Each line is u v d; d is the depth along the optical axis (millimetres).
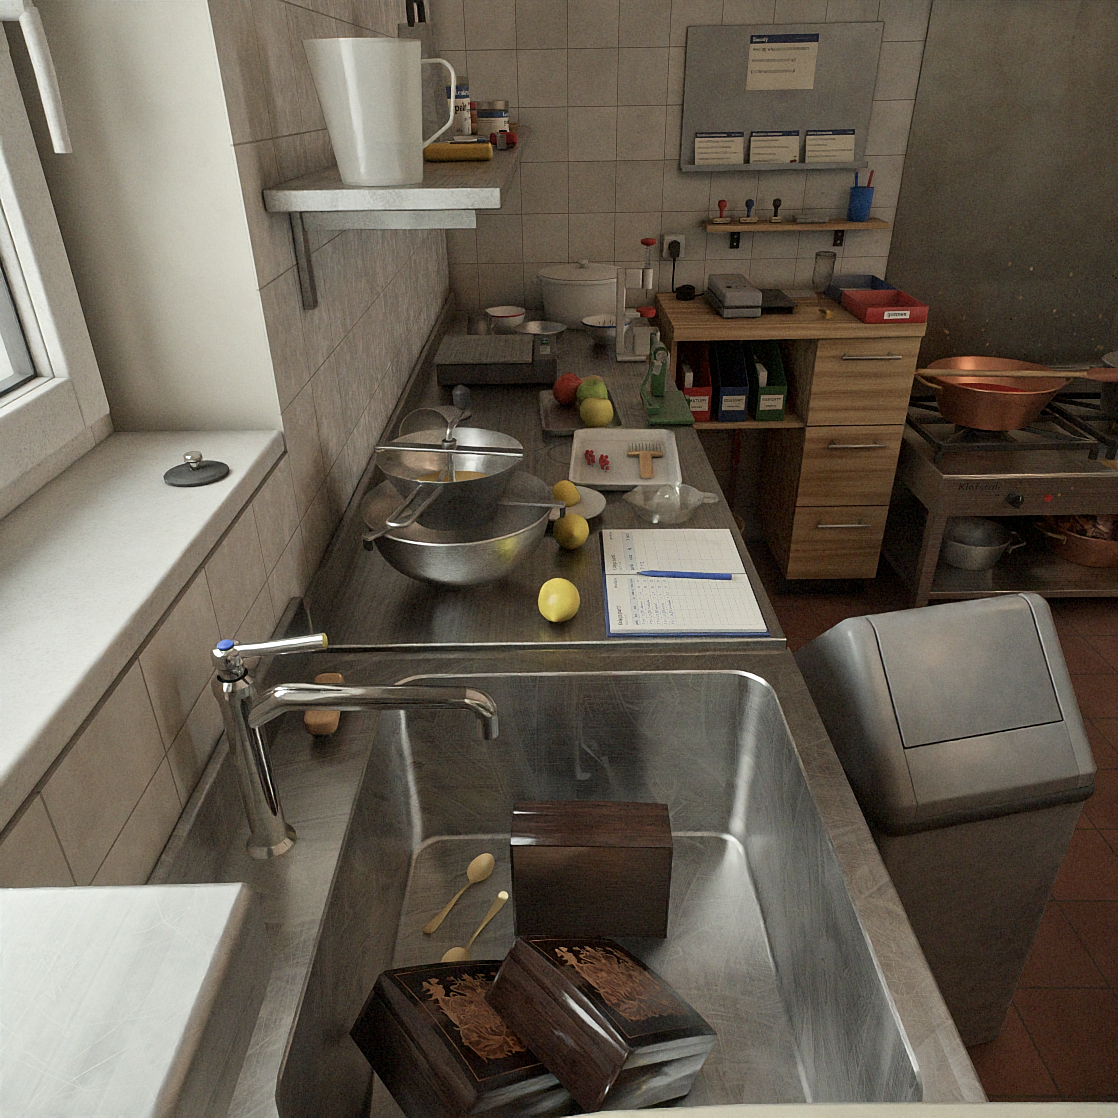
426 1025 789
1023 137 2668
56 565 773
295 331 1135
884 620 1281
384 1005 825
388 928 1028
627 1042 769
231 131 922
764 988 1004
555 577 1303
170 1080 130
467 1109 738
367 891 933
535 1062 813
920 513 3154
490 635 1167
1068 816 1310
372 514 1280
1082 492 2473
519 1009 834
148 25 875
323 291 1278
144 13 870
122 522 849
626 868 1008
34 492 909
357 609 1230
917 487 2629
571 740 1139
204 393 1055
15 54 886
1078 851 1975
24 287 898
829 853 843
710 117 2631
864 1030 751
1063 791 1276
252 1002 159
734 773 1159
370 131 1637
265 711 757
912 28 2533
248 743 771
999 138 2669
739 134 2650
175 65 891
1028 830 1304
